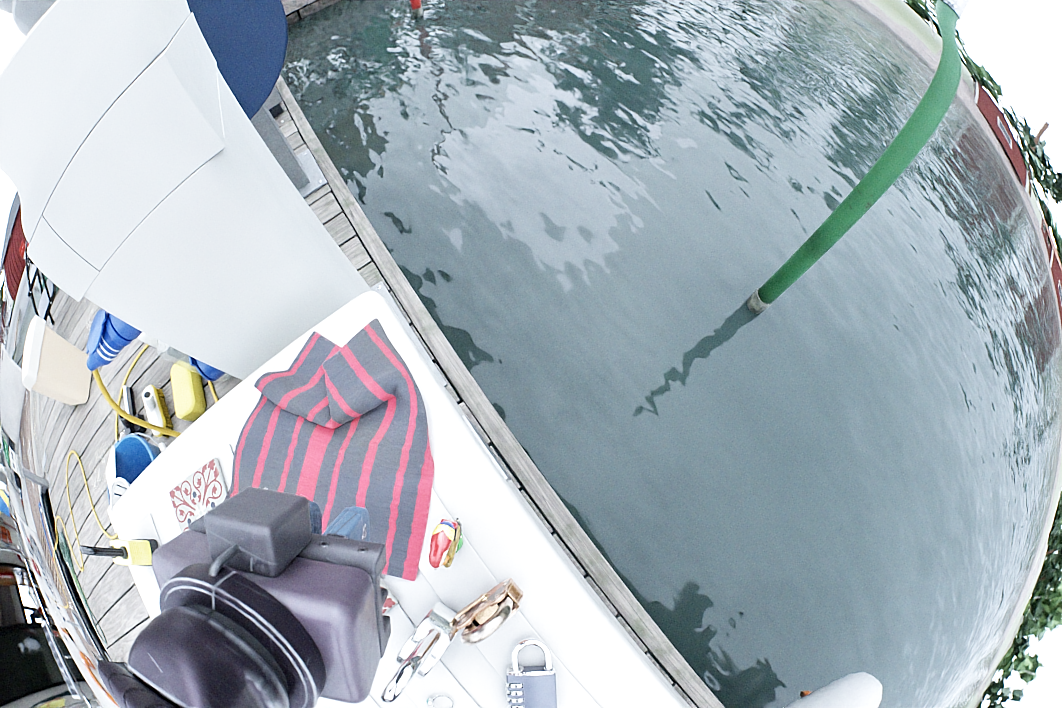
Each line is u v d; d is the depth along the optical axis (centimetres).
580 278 151.7
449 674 26.6
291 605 10.0
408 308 98.9
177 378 87.3
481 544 30.5
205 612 8.0
